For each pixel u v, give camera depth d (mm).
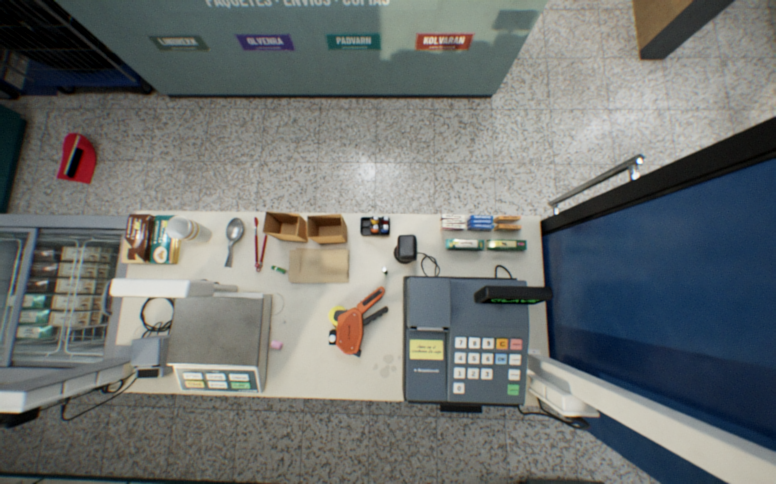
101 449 1739
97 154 2038
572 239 814
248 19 1429
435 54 1617
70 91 2083
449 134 1986
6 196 1981
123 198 1982
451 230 969
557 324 878
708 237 470
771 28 2040
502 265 949
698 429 411
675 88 1991
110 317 1016
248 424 1737
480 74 1758
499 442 1683
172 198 1972
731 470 368
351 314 900
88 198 1989
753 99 1962
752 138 416
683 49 2034
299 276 946
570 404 683
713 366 460
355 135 2005
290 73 1784
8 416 632
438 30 1467
